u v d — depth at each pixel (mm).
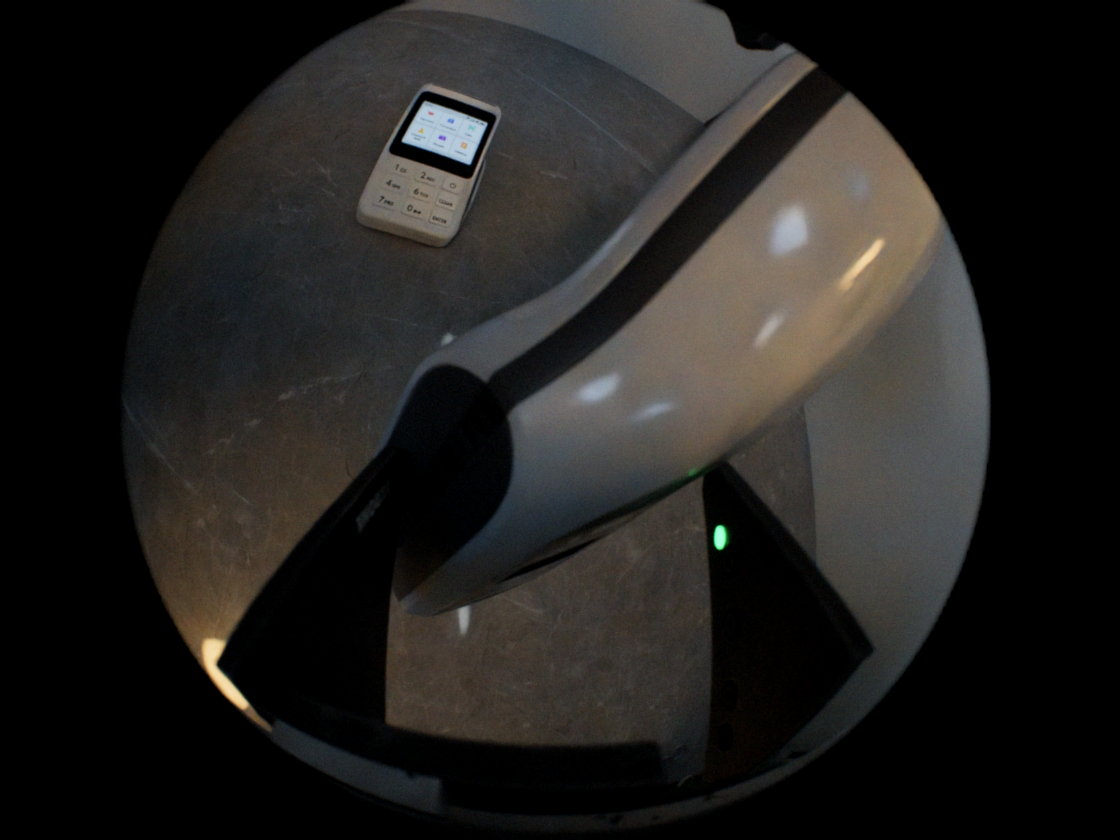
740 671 66
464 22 369
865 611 422
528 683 245
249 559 170
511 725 228
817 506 539
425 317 265
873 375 467
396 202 236
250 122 188
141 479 127
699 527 372
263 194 205
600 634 286
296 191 222
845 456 505
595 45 495
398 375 247
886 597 394
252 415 189
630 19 414
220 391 179
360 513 75
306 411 210
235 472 177
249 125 189
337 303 232
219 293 183
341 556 65
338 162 244
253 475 183
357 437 225
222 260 185
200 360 172
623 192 426
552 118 395
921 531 366
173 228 150
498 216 318
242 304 193
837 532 501
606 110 469
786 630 54
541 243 337
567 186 375
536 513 68
